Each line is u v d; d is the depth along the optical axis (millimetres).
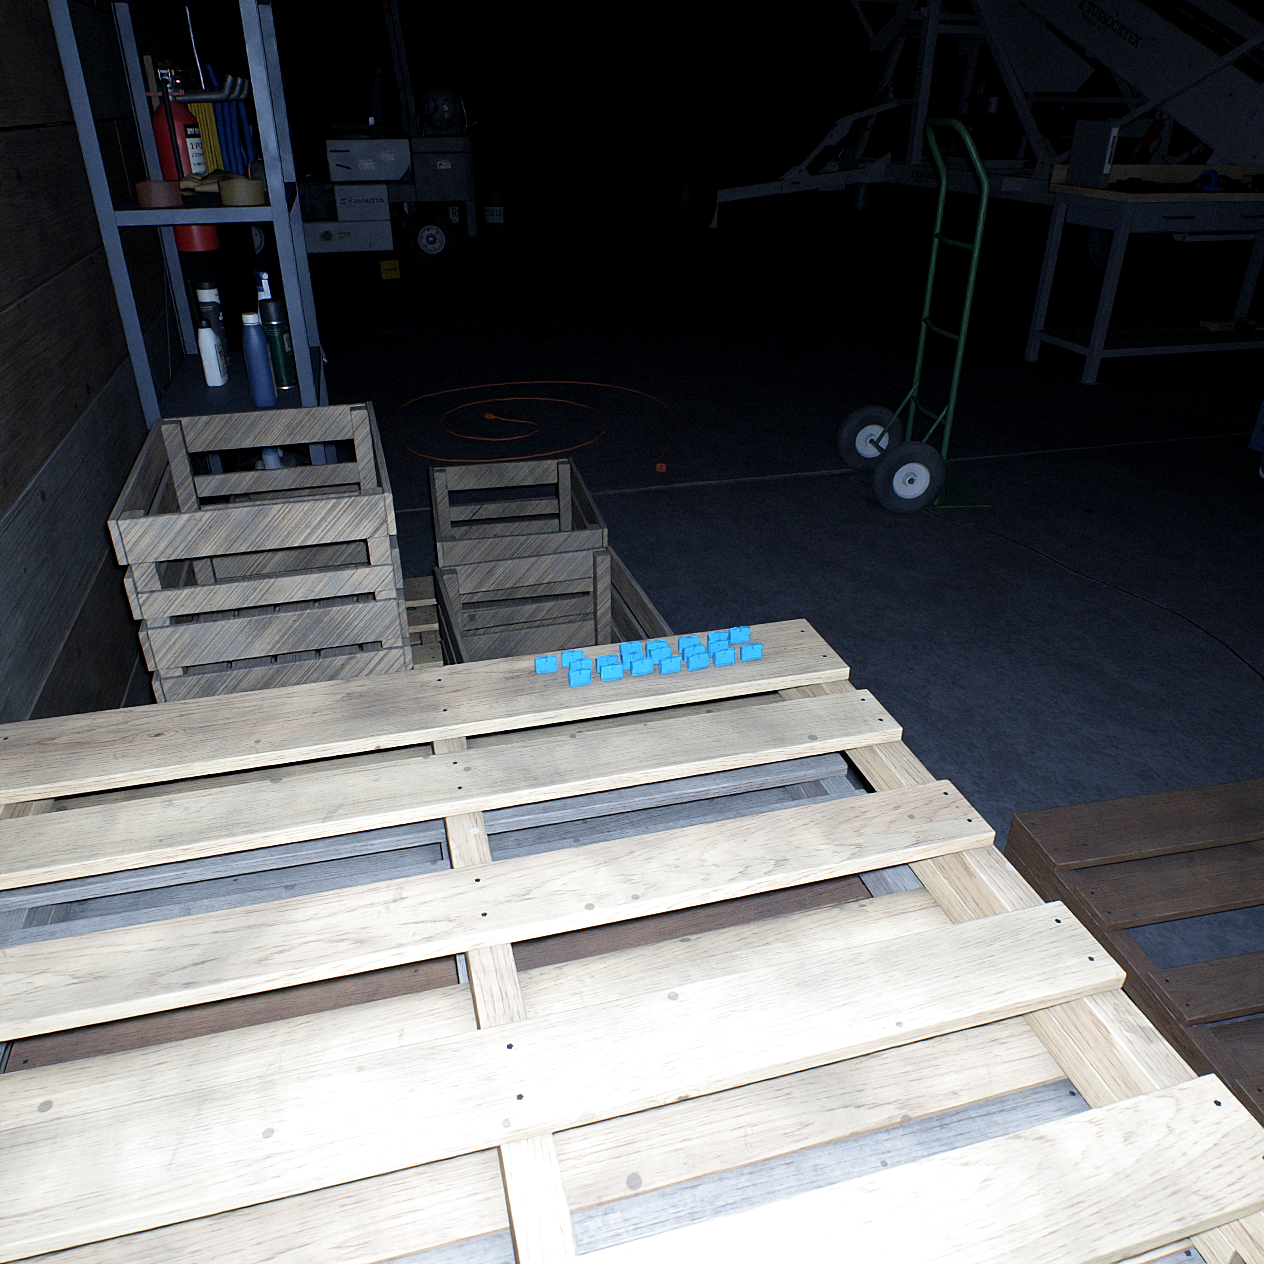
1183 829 1721
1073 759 2115
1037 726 2226
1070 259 8662
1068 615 2706
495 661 1244
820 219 11603
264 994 1088
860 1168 784
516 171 12852
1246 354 5561
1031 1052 860
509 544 2034
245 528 1289
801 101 14338
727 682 1202
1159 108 7562
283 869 1239
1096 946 828
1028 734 2198
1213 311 6694
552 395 4670
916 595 2810
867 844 942
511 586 1955
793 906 1212
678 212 10495
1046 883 1678
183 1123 680
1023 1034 876
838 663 1243
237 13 13293
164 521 1254
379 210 7778
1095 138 4668
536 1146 687
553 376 4988
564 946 1154
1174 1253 721
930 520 3311
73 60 1947
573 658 1226
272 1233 717
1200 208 4627
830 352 5495
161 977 794
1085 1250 606
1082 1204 632
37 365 1611
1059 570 2965
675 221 11332
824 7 15946
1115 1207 630
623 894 882
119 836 945
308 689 1183
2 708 1299
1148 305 6877
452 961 1132
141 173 2643
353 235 7813
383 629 1416
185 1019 1057
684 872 907
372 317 6316
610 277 7751
